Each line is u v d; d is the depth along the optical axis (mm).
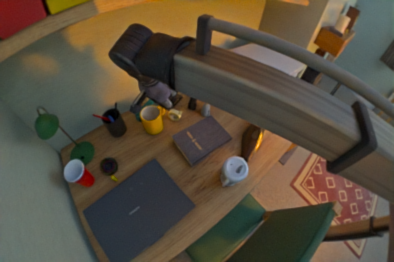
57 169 476
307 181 1300
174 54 178
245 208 717
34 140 396
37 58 303
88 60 433
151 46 191
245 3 689
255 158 610
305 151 1508
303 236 319
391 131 127
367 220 451
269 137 676
